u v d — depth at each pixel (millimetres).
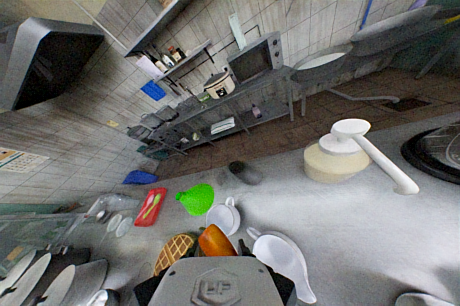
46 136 1400
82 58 1148
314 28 1045
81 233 672
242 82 1117
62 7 876
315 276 204
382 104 1109
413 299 152
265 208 310
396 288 166
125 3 870
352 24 1035
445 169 200
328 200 261
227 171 458
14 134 1227
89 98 1534
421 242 179
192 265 107
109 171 1766
